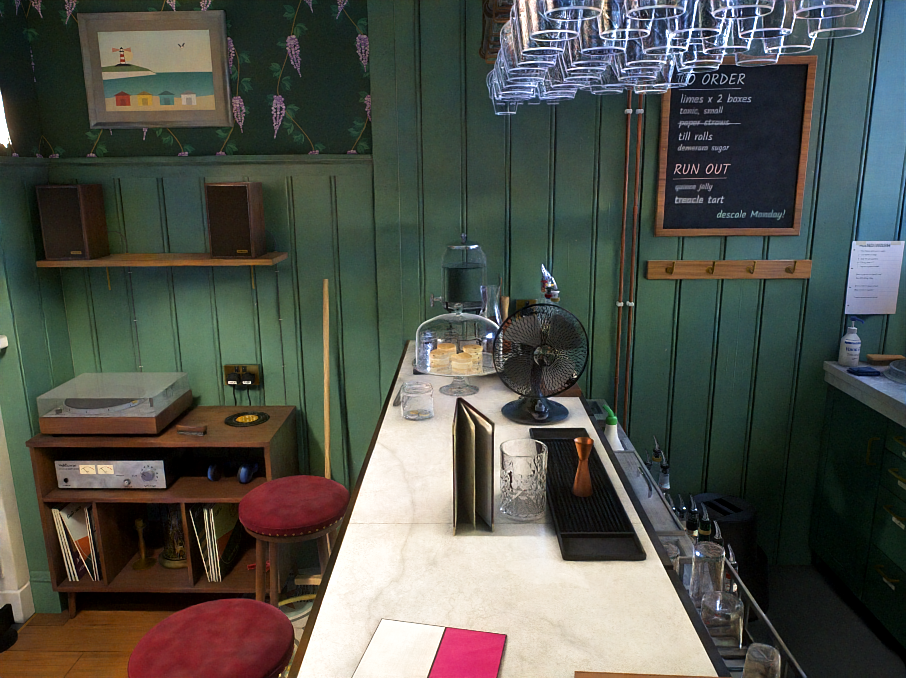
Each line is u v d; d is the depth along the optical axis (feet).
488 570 3.978
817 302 9.311
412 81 8.743
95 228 8.706
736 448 9.812
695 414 9.703
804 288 9.272
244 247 8.483
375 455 5.621
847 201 9.000
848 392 8.940
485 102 8.789
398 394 7.107
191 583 8.839
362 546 4.247
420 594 3.756
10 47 8.329
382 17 8.525
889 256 9.145
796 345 9.466
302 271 9.326
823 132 8.829
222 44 8.606
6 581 8.917
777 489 9.946
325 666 3.208
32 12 8.620
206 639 4.875
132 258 8.717
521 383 6.131
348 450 9.950
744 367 9.536
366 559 4.103
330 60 8.700
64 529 8.823
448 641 3.359
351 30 8.614
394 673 3.145
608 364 9.556
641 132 8.844
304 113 8.853
